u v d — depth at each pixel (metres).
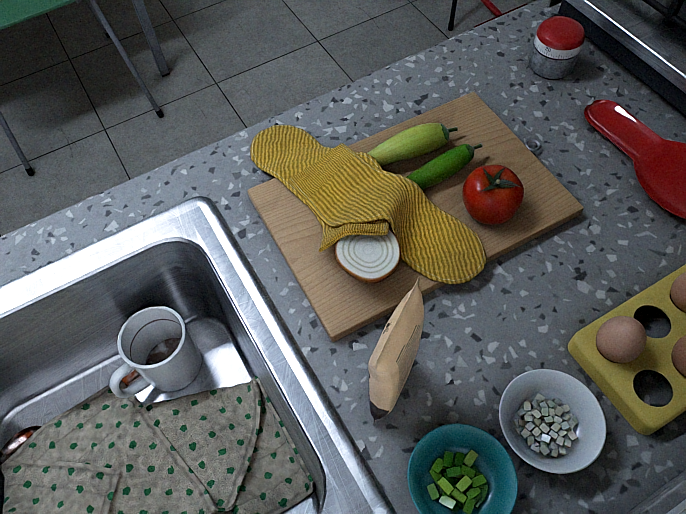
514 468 0.511
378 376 0.454
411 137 0.692
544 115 0.772
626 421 0.564
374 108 0.790
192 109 2.057
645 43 0.744
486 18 2.253
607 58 0.823
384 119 0.779
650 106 0.773
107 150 1.972
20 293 0.658
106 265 0.675
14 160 1.964
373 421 0.572
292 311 0.637
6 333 0.668
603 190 0.706
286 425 0.678
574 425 0.547
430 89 0.804
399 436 0.564
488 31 0.862
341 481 0.543
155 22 2.312
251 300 0.643
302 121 0.782
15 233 0.704
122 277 0.700
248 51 2.204
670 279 0.614
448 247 0.645
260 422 0.742
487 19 2.249
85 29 2.305
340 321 0.611
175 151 1.959
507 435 0.530
